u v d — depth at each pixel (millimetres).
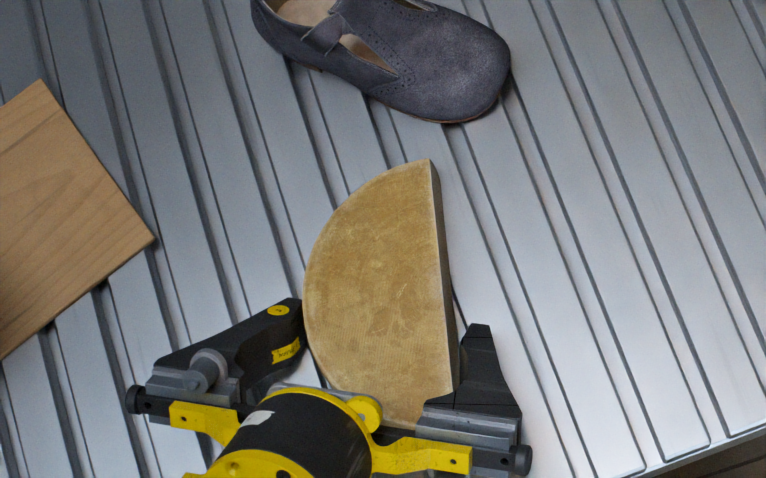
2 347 686
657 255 703
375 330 661
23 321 690
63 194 710
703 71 746
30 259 700
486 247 705
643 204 711
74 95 732
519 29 740
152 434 677
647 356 688
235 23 743
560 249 705
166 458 673
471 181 728
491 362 635
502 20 742
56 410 681
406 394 652
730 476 1388
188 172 718
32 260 700
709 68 740
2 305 693
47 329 706
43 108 725
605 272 700
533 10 745
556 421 691
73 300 694
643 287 698
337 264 673
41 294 694
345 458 556
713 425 690
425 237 675
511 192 713
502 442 587
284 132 724
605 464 672
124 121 740
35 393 683
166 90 733
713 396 683
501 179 715
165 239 707
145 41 741
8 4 749
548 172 718
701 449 682
